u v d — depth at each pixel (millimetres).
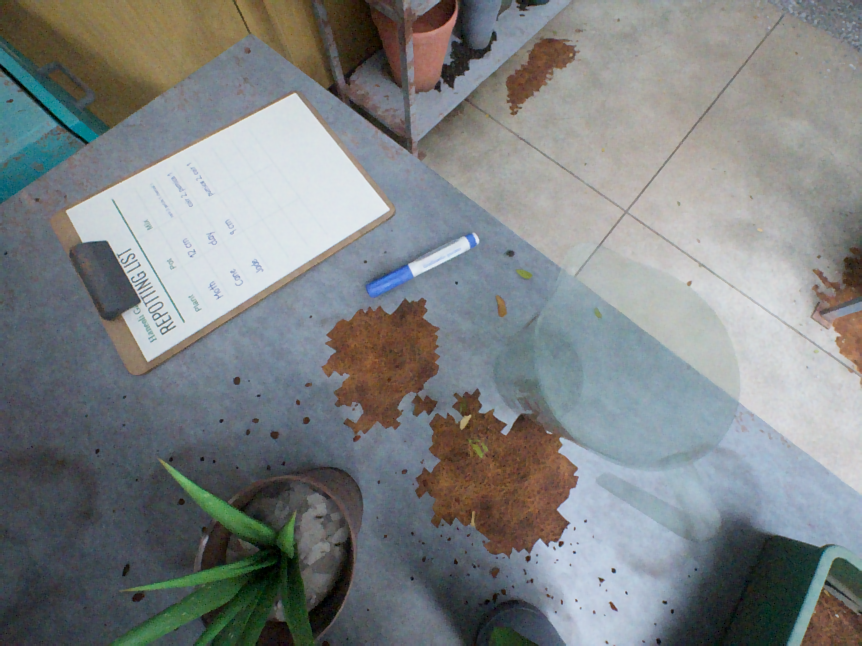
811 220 1378
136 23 801
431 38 1070
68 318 310
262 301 320
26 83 390
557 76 1543
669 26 1657
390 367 306
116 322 306
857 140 1501
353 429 292
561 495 283
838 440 1142
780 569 254
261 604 168
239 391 297
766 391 1179
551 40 1602
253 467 281
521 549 271
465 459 287
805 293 1287
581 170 1406
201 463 281
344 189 351
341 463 284
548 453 290
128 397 293
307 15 1099
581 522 278
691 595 267
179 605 155
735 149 1464
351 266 333
